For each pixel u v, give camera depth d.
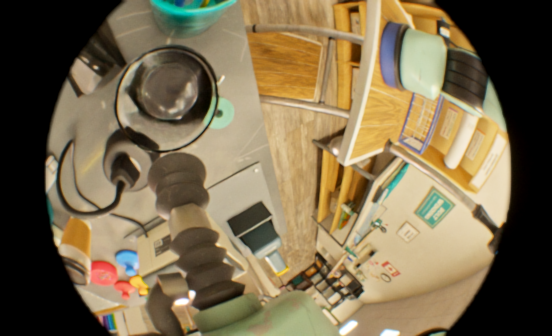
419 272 1.711
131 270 0.187
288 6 0.774
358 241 2.158
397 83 0.241
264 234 0.294
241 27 0.143
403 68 0.204
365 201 1.432
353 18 0.907
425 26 0.529
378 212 2.271
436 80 0.169
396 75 0.223
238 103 0.206
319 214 2.530
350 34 0.529
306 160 1.883
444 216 1.172
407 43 0.165
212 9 0.061
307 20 0.914
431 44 0.132
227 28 0.136
